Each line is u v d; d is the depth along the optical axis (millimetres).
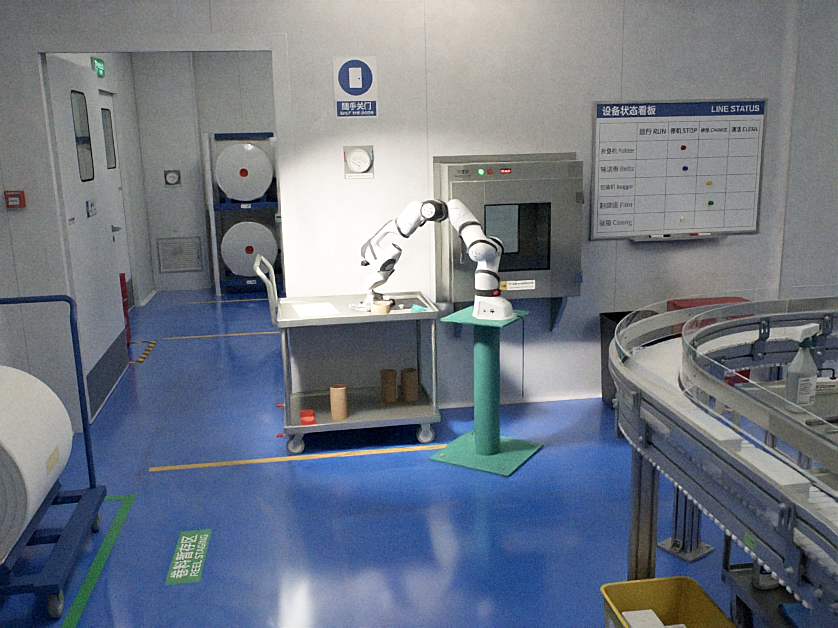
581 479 3780
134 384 5440
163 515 3517
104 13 4097
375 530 3337
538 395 4922
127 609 2813
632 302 4879
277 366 5790
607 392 4769
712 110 4674
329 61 4311
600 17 4473
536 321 4814
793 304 3171
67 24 4083
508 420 4584
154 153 8519
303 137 4378
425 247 4613
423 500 3601
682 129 4673
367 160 4434
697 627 2424
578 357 4906
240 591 2909
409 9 4313
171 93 8413
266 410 4852
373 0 4275
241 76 8723
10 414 2783
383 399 4524
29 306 4360
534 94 4513
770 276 4970
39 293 4353
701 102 4654
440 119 4466
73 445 4362
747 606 2545
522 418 4610
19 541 2806
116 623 2733
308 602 2829
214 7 4167
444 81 4423
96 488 3416
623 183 4692
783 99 4731
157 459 4141
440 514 3464
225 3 4171
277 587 2929
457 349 4779
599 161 4641
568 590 2865
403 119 4436
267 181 8363
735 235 4882
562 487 3699
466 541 3228
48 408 3052
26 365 4427
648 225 4772
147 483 3851
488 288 3870
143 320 7401
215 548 3220
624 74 4563
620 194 4704
